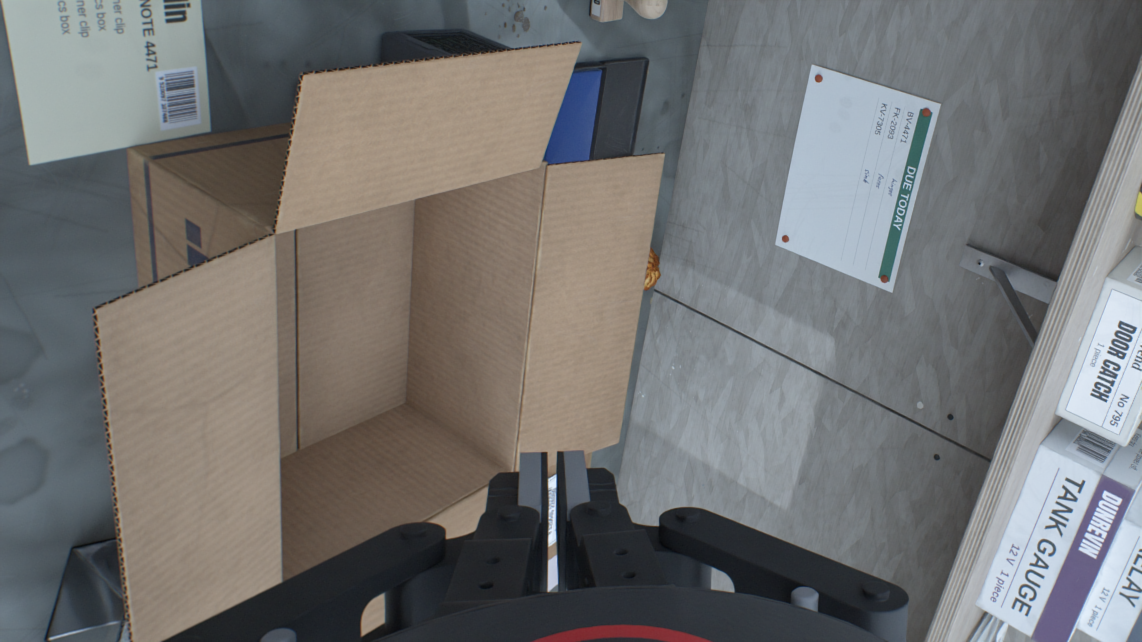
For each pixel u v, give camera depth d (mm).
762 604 69
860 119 1003
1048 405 746
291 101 694
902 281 1024
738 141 1093
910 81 967
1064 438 813
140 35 591
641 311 1200
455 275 816
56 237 597
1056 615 808
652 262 1126
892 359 1052
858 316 1062
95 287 629
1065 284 671
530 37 864
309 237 745
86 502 682
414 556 185
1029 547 811
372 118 559
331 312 791
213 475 564
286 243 730
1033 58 898
